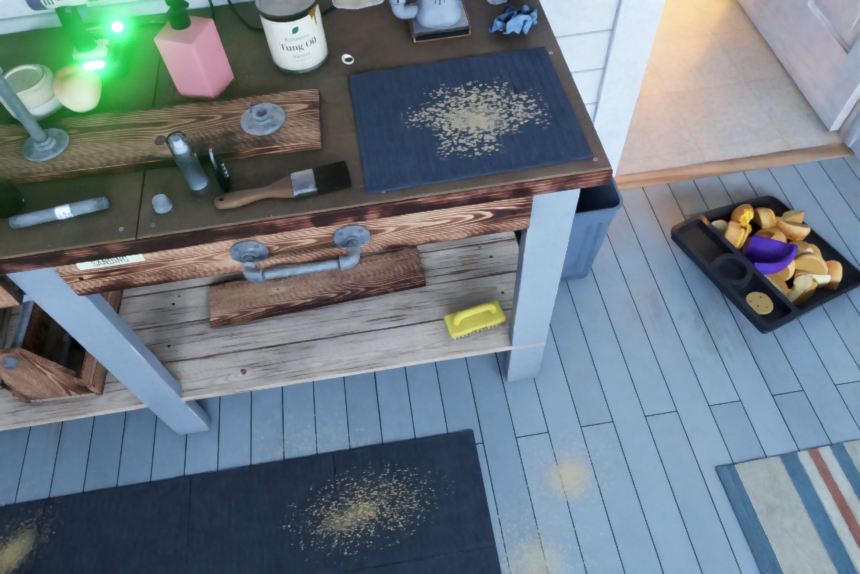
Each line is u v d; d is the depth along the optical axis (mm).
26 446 1750
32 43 1306
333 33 1273
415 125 1108
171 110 1140
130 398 1576
